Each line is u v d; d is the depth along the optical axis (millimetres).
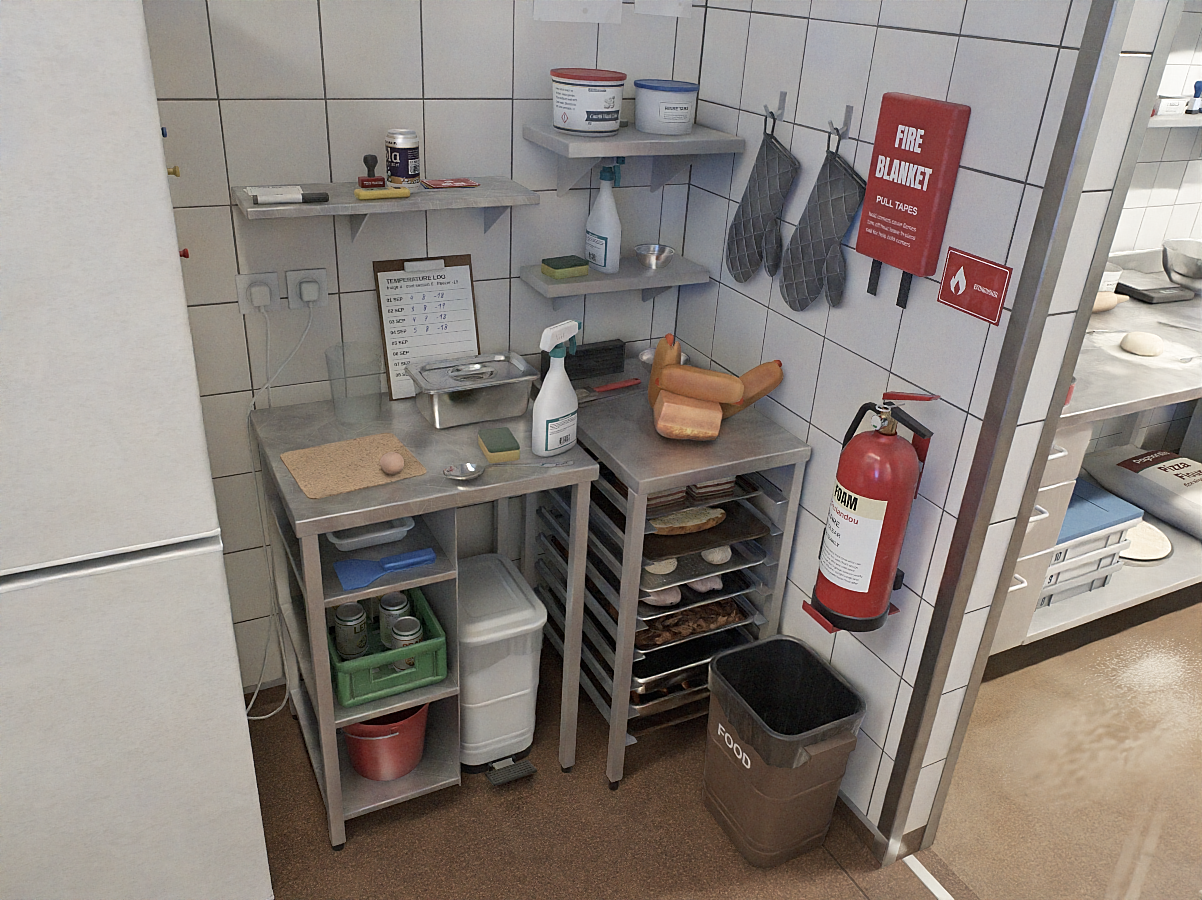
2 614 1352
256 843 1744
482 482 1830
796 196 2002
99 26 1113
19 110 1112
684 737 2436
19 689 1411
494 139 2082
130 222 1215
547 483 1882
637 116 2091
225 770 1643
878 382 1872
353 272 2063
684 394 2034
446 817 2165
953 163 1599
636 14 2109
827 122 1883
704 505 2064
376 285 2081
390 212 2045
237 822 1703
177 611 1475
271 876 2001
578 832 2149
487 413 2053
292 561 1889
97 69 1130
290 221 1958
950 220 1648
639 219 2335
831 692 2087
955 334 1679
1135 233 3253
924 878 2091
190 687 1542
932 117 1596
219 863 1724
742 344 2264
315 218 1978
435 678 2016
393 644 2003
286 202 1771
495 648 2116
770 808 1997
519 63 2036
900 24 1678
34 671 1410
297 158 1912
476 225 2147
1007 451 1658
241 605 2282
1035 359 1587
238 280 1951
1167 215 3292
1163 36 1398
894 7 1684
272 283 1985
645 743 2409
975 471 1686
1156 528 3113
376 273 2077
